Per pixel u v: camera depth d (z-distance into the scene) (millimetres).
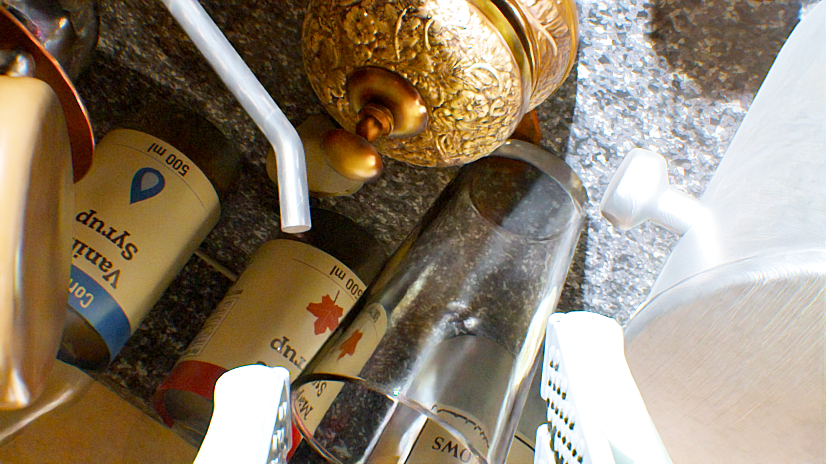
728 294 251
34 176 226
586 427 168
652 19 393
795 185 265
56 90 341
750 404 273
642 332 277
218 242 651
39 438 603
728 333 260
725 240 268
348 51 384
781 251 244
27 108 228
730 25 380
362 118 383
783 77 326
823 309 240
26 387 235
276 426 190
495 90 379
